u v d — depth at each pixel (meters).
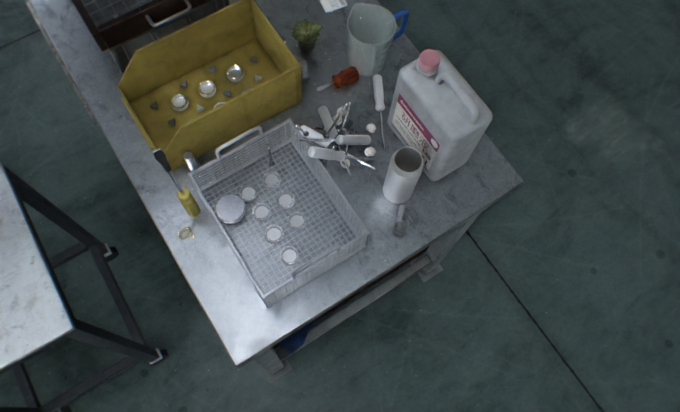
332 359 1.945
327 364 1.938
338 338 1.970
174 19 1.282
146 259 2.049
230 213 1.195
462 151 1.154
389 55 1.379
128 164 1.258
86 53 1.356
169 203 1.228
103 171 2.165
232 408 1.880
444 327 1.994
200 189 1.235
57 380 1.895
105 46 1.208
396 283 1.877
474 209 1.244
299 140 1.166
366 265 1.192
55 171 2.159
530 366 1.956
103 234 2.077
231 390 1.900
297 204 1.230
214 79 1.336
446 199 1.250
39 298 1.209
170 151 1.180
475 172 1.275
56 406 1.677
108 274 1.820
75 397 1.695
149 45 1.192
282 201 1.227
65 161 2.175
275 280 1.175
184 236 1.203
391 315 2.004
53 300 1.209
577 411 1.908
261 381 1.913
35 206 1.493
